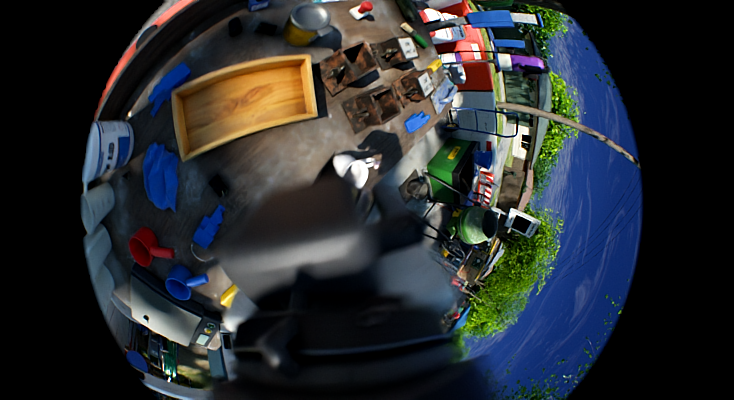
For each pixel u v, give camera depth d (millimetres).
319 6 161
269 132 306
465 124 2060
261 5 122
